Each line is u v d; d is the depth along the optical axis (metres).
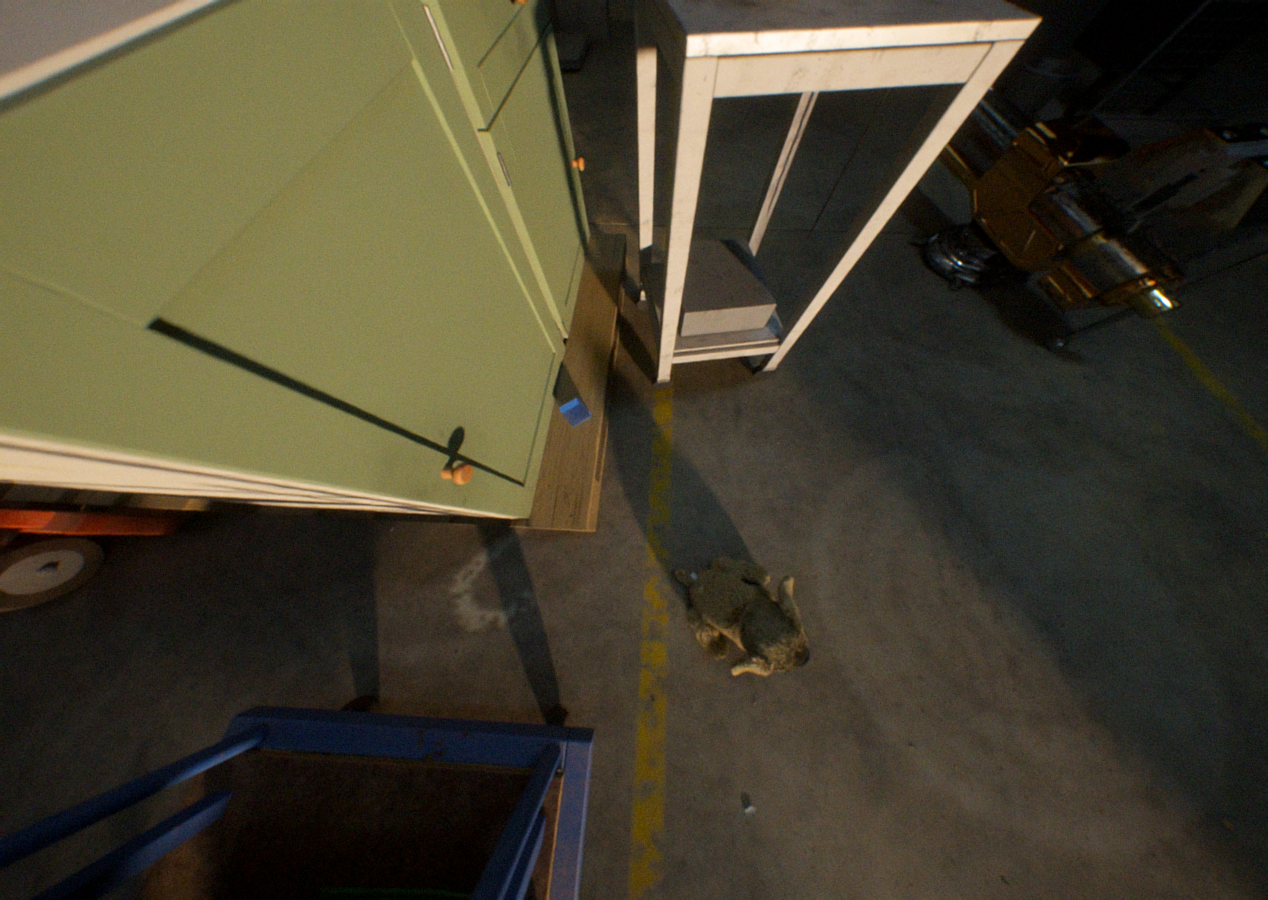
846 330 1.167
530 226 0.647
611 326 0.993
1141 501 0.886
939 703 0.692
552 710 0.688
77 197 0.145
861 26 0.316
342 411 0.275
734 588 0.679
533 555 0.827
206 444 0.192
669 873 0.584
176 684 0.710
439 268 0.396
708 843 0.601
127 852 0.373
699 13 0.335
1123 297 0.909
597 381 0.901
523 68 0.585
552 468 0.786
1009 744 0.662
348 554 0.829
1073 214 0.967
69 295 0.145
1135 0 1.636
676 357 0.865
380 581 0.801
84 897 0.340
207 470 0.208
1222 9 1.507
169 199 0.172
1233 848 0.597
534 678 0.713
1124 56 1.665
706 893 0.574
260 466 0.219
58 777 0.643
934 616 0.764
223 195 0.193
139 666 0.724
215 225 0.190
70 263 0.144
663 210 1.500
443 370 0.414
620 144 1.778
